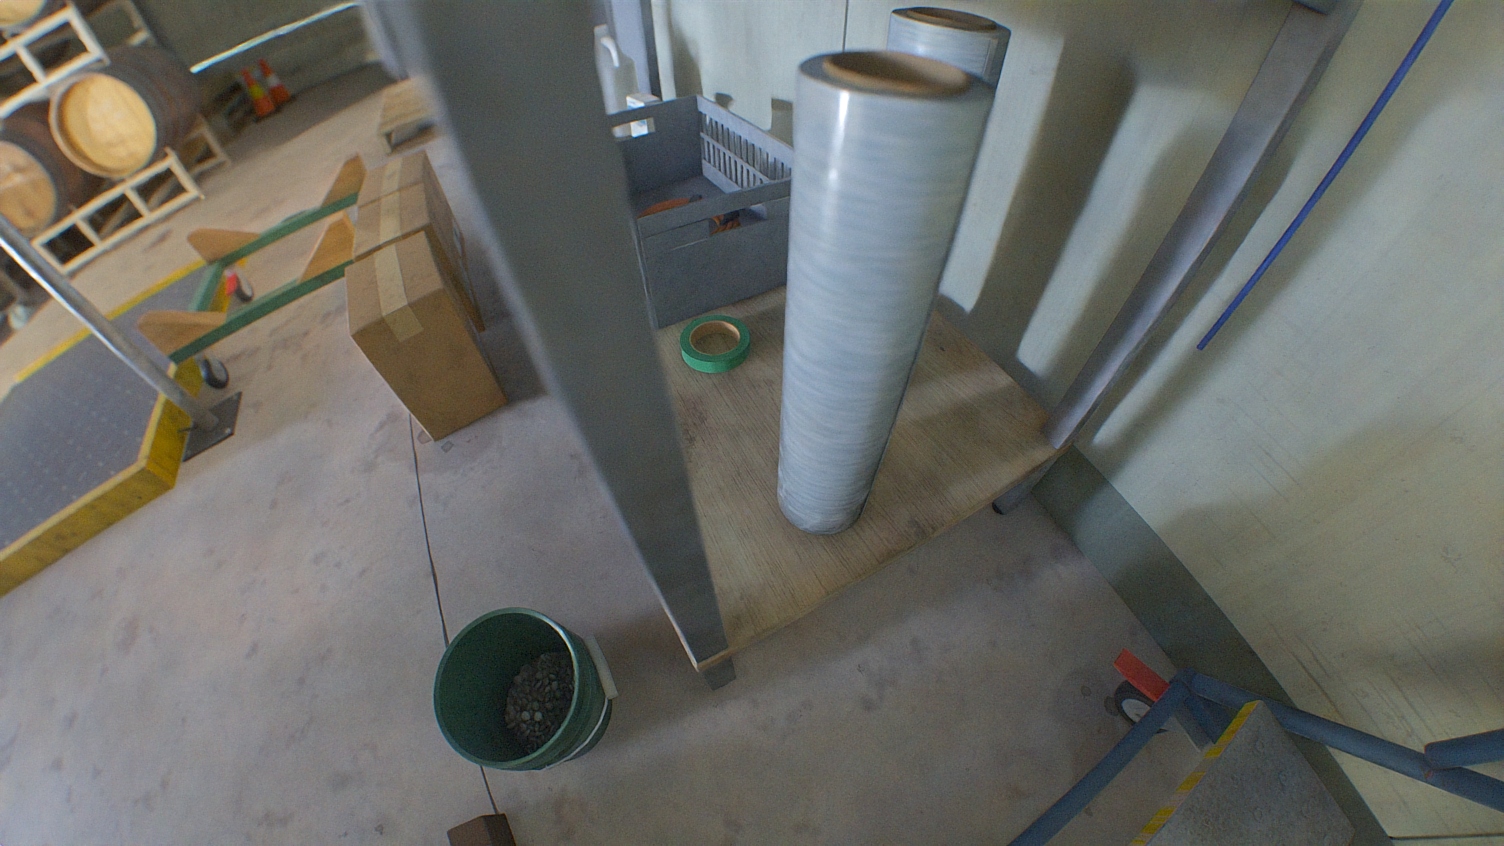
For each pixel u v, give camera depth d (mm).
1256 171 306
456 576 800
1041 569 791
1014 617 748
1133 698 606
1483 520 257
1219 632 588
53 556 778
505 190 102
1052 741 641
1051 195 581
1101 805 584
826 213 268
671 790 627
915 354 368
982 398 712
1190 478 564
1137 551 691
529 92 88
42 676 629
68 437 936
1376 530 358
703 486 635
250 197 1948
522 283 122
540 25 79
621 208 121
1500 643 252
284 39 3114
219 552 818
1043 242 629
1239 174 312
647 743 661
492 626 592
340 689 684
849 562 576
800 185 274
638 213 1006
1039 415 694
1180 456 568
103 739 584
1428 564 312
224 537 838
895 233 262
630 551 826
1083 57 444
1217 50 323
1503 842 242
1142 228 491
